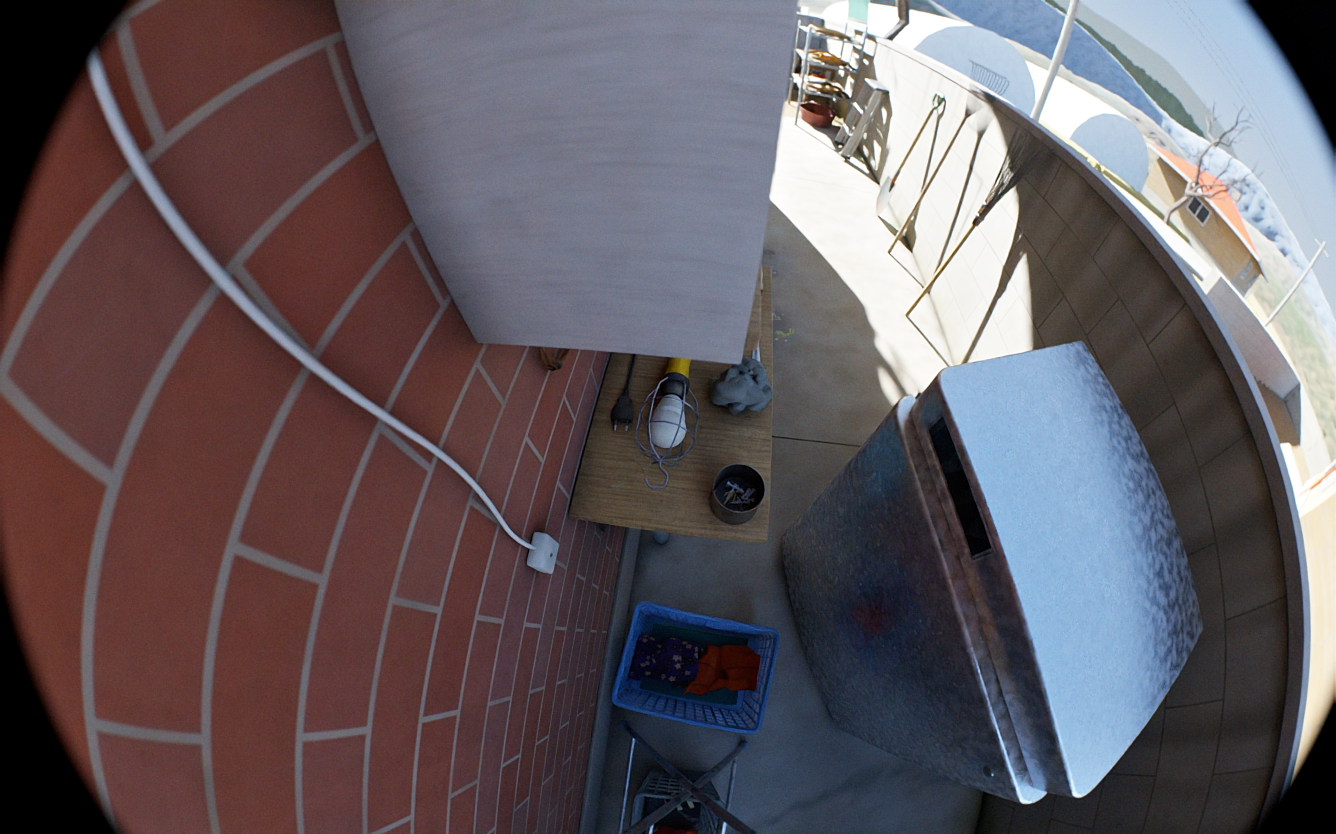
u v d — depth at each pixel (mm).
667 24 105
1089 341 868
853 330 1873
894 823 802
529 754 432
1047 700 284
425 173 166
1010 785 291
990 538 411
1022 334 1239
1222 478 339
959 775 414
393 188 170
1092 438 469
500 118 143
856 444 1555
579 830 673
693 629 1205
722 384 630
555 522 544
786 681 1117
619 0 96
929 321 1939
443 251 218
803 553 1077
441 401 265
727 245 203
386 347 199
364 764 144
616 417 661
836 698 930
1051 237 1002
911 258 2235
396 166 160
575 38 110
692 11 99
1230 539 282
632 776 949
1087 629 319
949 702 445
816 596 984
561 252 217
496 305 261
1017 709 331
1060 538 389
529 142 155
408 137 145
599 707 869
